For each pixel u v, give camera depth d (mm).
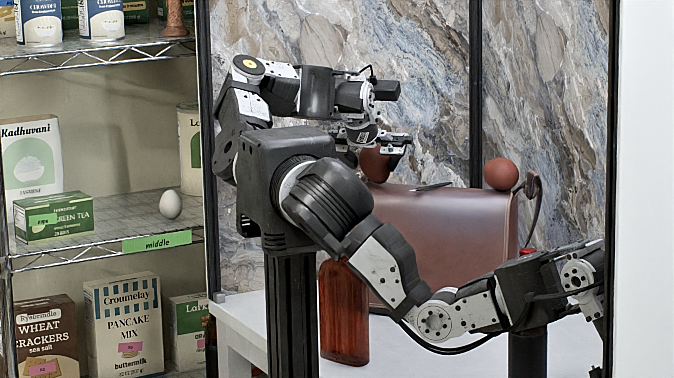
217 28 2880
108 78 3215
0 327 3086
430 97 3117
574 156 2888
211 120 2890
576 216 2907
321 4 2966
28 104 3146
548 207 2987
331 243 2117
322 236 2116
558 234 2968
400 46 3062
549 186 2975
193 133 3182
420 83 3100
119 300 3198
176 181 3335
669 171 1794
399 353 2665
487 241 2773
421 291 2131
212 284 2961
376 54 3042
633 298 1808
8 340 2851
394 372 2577
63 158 3204
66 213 2909
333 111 2727
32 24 2813
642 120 1761
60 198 2923
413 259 2148
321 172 2124
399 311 2116
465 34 3124
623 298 1802
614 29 1741
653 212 1796
